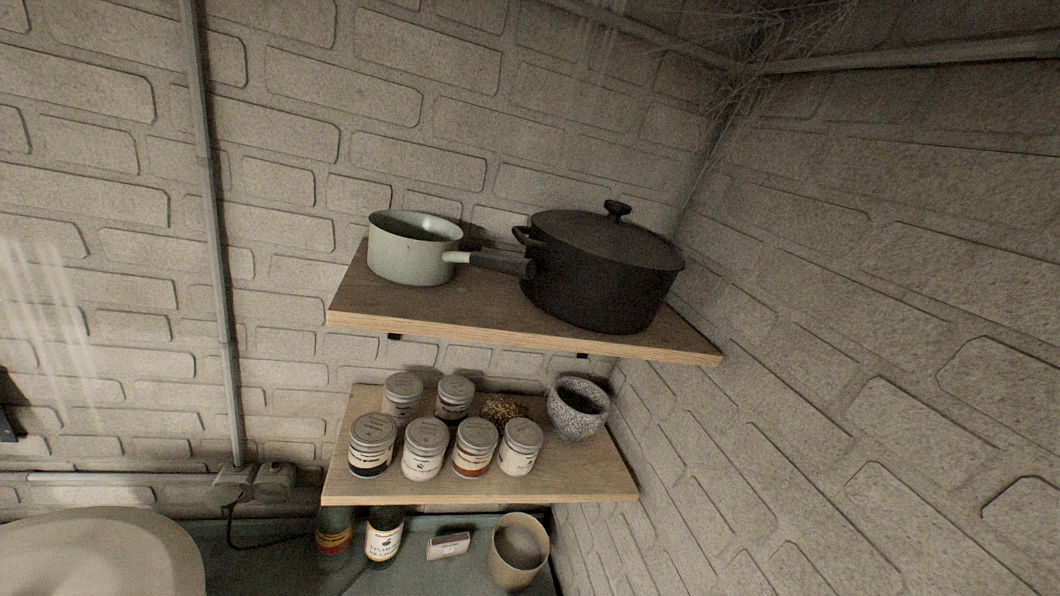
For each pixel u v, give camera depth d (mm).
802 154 510
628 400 814
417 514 1033
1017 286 316
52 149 512
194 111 501
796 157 517
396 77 543
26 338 627
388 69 537
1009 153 330
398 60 531
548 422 815
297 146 559
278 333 699
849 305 434
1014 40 321
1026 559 296
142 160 538
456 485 626
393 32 515
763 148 570
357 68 530
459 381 741
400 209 633
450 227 579
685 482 637
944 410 350
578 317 510
